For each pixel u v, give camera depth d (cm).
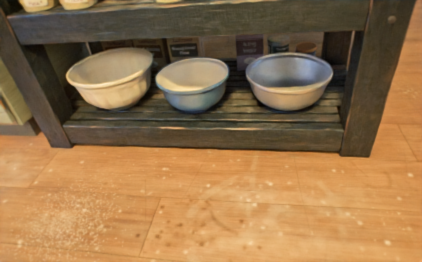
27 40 80.7
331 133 84.0
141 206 80.8
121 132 96.5
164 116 97.4
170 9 69.6
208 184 84.9
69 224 78.2
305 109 92.7
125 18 72.7
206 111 97.3
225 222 74.1
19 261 70.8
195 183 85.7
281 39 109.8
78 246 72.6
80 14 73.7
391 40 65.6
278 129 86.2
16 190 90.5
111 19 73.3
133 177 90.1
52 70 94.3
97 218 78.9
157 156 96.9
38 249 73.0
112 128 96.0
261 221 73.3
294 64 100.7
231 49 162.2
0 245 75.0
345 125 81.8
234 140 91.1
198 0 70.1
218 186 84.0
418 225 68.1
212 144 93.5
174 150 98.5
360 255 63.9
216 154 94.9
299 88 99.6
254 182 83.8
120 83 90.0
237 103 99.3
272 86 101.6
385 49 67.0
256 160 90.9
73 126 98.4
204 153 95.8
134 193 84.9
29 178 94.3
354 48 73.7
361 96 75.1
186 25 71.3
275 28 68.6
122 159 97.4
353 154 86.8
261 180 84.2
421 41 147.3
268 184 82.7
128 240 72.6
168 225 75.1
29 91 91.2
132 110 102.4
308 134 85.5
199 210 77.9
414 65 128.5
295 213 74.2
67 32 77.4
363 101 75.8
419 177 79.2
